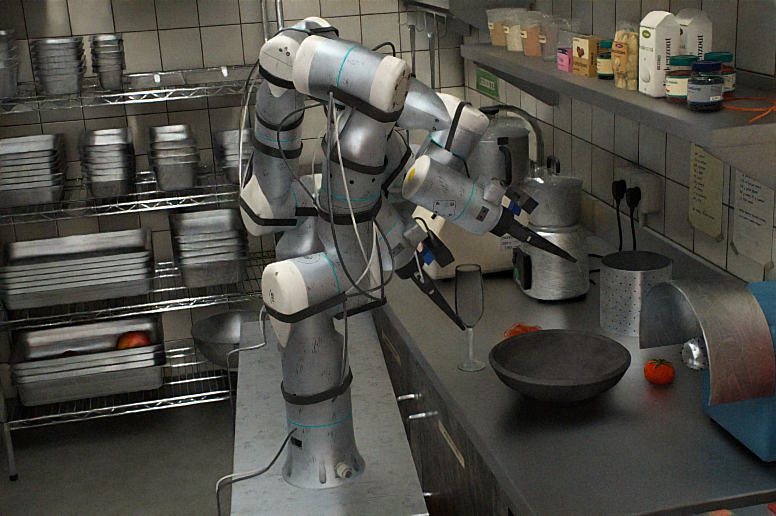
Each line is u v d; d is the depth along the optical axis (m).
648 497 1.714
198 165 4.104
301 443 1.995
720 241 2.431
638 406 2.023
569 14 3.129
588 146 3.106
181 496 3.600
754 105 2.038
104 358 3.810
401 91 1.777
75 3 3.848
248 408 2.349
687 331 1.931
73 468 3.833
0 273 3.644
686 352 1.793
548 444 1.899
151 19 3.919
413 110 2.259
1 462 3.910
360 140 1.785
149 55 3.952
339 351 1.959
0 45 3.469
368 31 4.105
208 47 3.991
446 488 2.318
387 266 2.084
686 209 2.570
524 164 2.747
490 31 3.153
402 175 2.160
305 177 2.559
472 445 2.060
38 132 3.942
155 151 3.661
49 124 3.943
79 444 4.010
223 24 3.980
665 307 1.900
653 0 2.612
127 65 3.945
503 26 3.124
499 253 2.758
